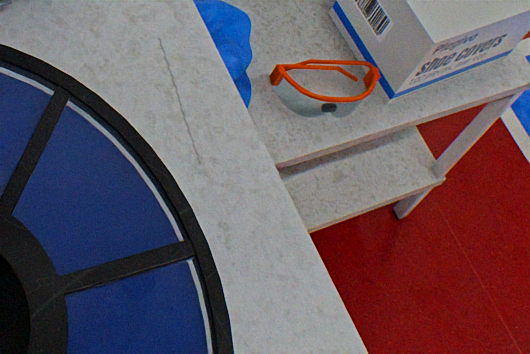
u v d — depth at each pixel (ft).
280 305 1.414
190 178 1.486
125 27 1.611
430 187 5.207
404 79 4.097
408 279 5.303
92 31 1.584
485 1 4.180
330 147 3.991
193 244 1.161
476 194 5.806
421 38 3.979
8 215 1.105
